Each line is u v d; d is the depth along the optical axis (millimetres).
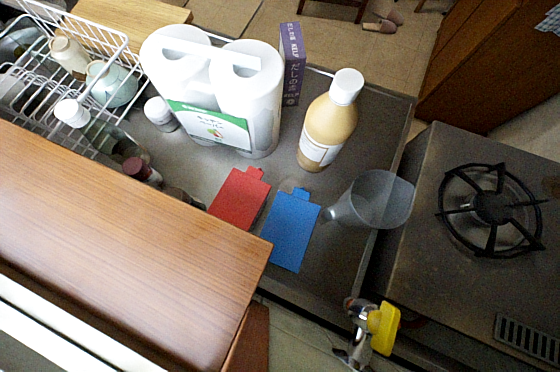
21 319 241
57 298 258
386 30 1758
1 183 308
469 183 491
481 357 582
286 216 406
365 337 251
